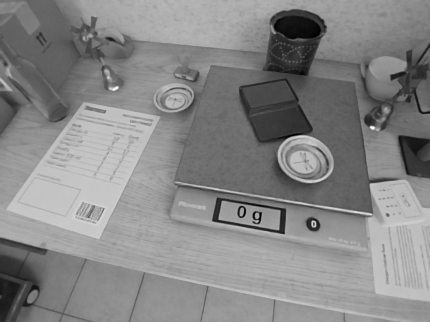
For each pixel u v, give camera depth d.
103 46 0.648
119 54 0.666
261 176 0.416
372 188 0.439
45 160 0.507
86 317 1.100
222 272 0.390
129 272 1.200
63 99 0.601
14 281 1.032
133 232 0.426
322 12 0.561
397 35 0.568
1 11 0.477
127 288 1.162
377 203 0.424
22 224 0.437
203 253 0.406
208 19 0.632
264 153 0.440
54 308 1.120
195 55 0.678
